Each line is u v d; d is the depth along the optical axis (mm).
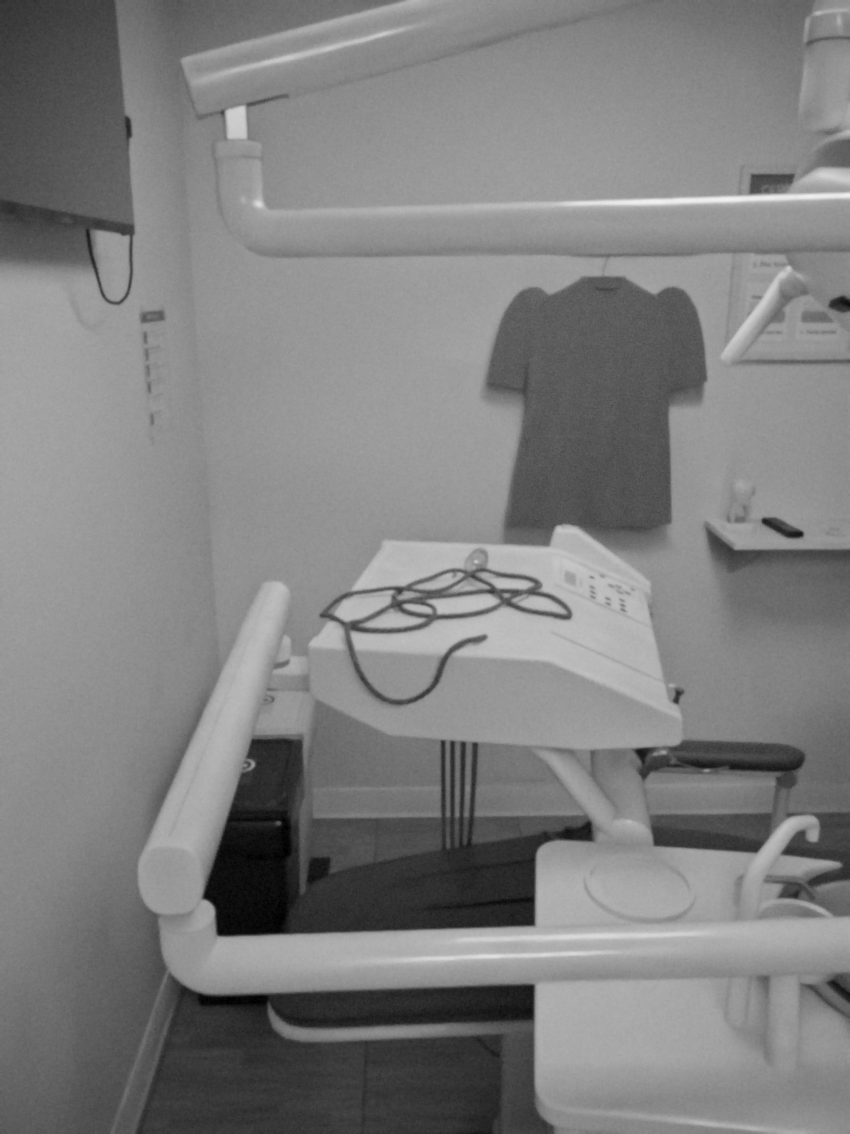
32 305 1433
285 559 2759
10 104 1154
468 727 1292
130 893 1919
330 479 2691
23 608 1391
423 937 898
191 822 844
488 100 2409
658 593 2812
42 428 1468
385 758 2957
